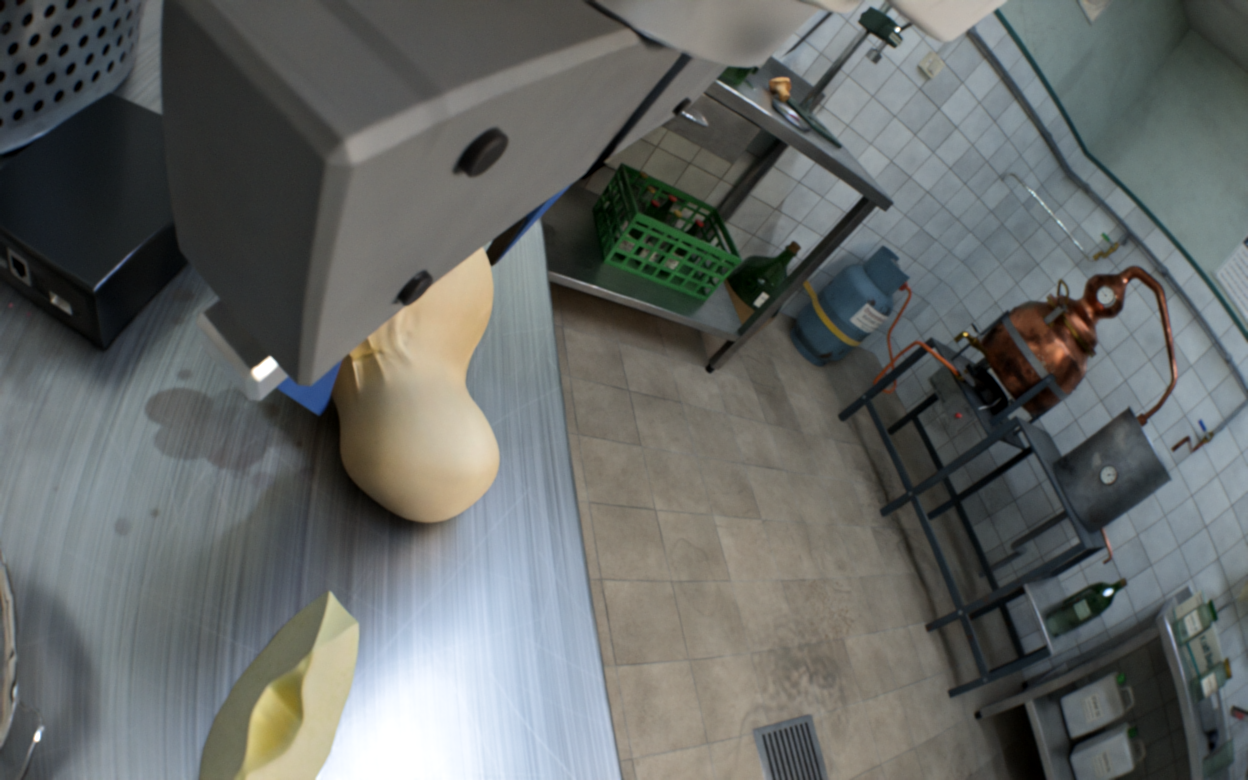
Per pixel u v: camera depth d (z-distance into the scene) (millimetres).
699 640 1247
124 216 145
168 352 161
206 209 52
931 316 2794
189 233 60
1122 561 1692
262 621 134
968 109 1846
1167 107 1611
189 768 95
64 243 123
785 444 1961
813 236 2301
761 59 75
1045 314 1643
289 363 67
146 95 217
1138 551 1639
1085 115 1876
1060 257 2172
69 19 122
